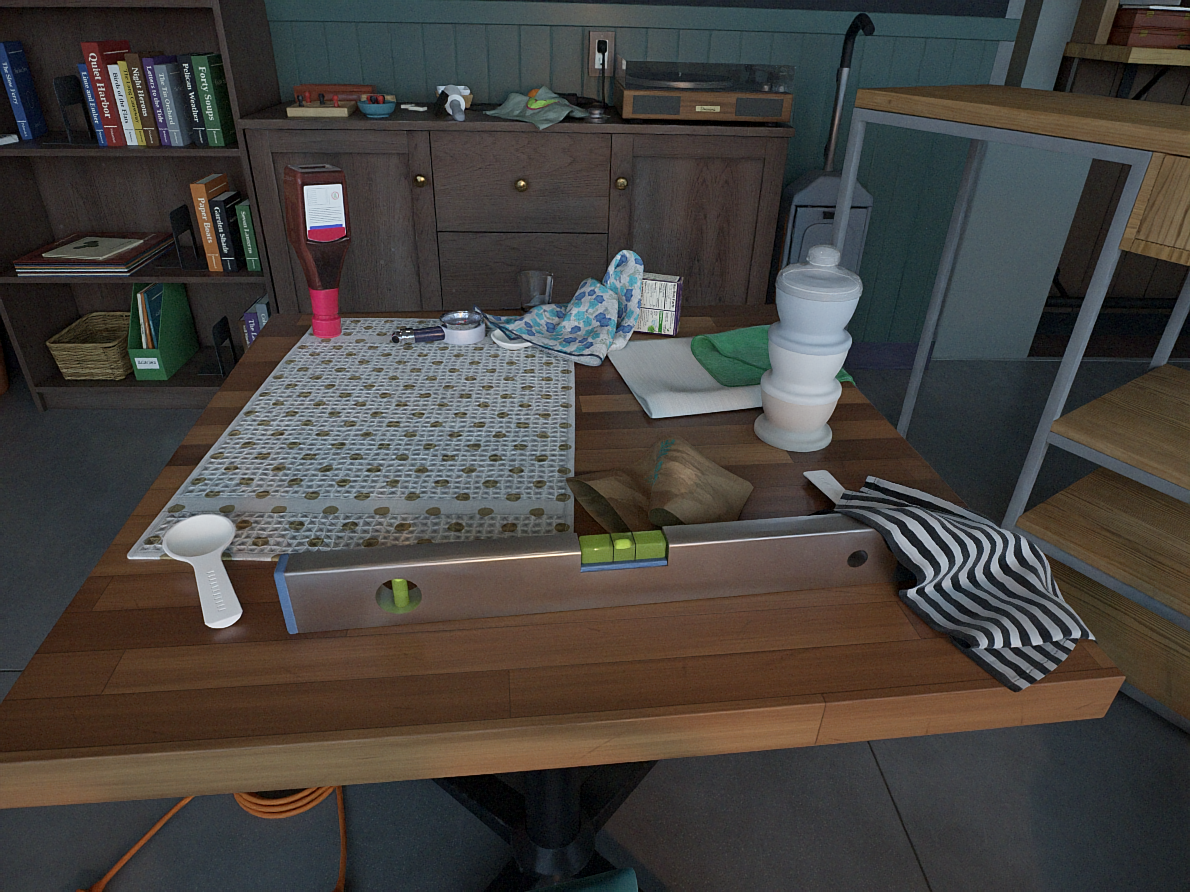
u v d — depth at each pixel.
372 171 1.924
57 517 1.832
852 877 1.110
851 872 1.117
